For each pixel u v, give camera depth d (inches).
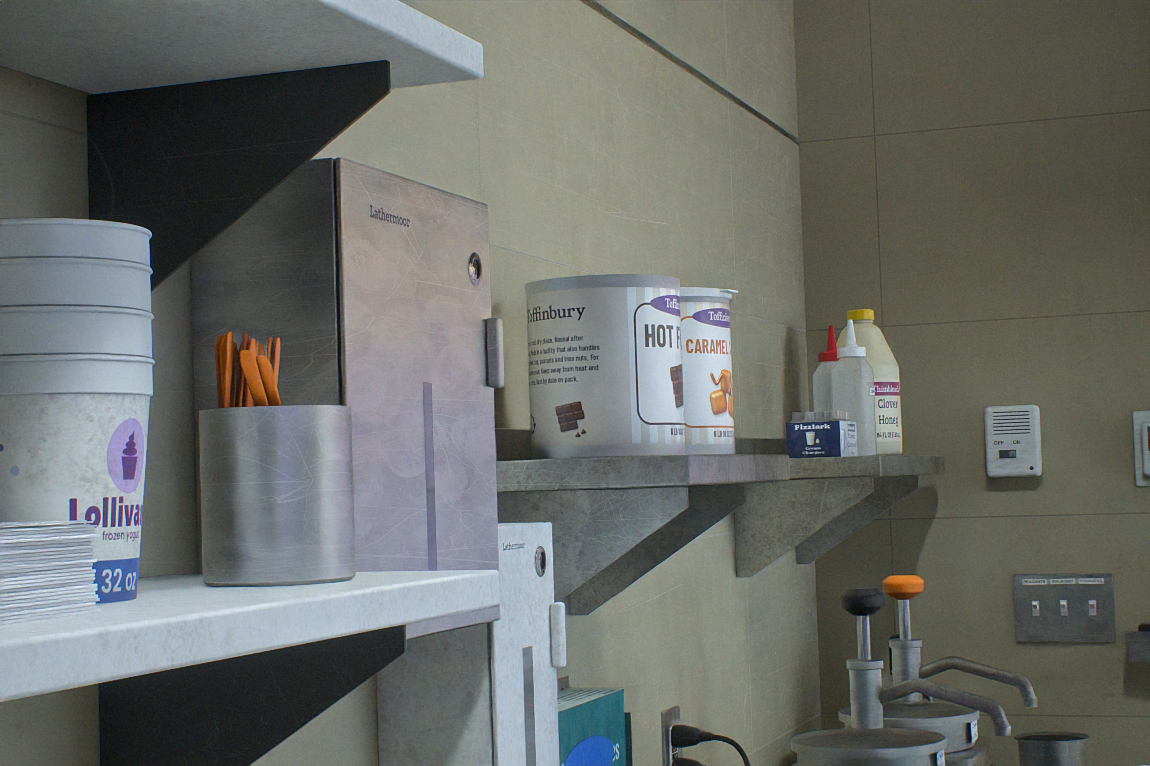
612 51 94.55
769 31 125.81
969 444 127.53
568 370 73.39
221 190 50.00
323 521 46.26
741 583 112.57
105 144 51.28
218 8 42.97
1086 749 124.25
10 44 45.71
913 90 129.66
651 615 96.09
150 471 53.71
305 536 45.96
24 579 35.80
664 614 98.13
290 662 48.82
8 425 40.00
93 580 40.60
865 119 130.72
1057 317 125.85
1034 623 125.43
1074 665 124.69
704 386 80.51
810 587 129.21
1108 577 123.93
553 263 85.19
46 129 49.85
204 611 36.94
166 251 50.51
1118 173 124.84
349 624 42.40
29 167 49.08
